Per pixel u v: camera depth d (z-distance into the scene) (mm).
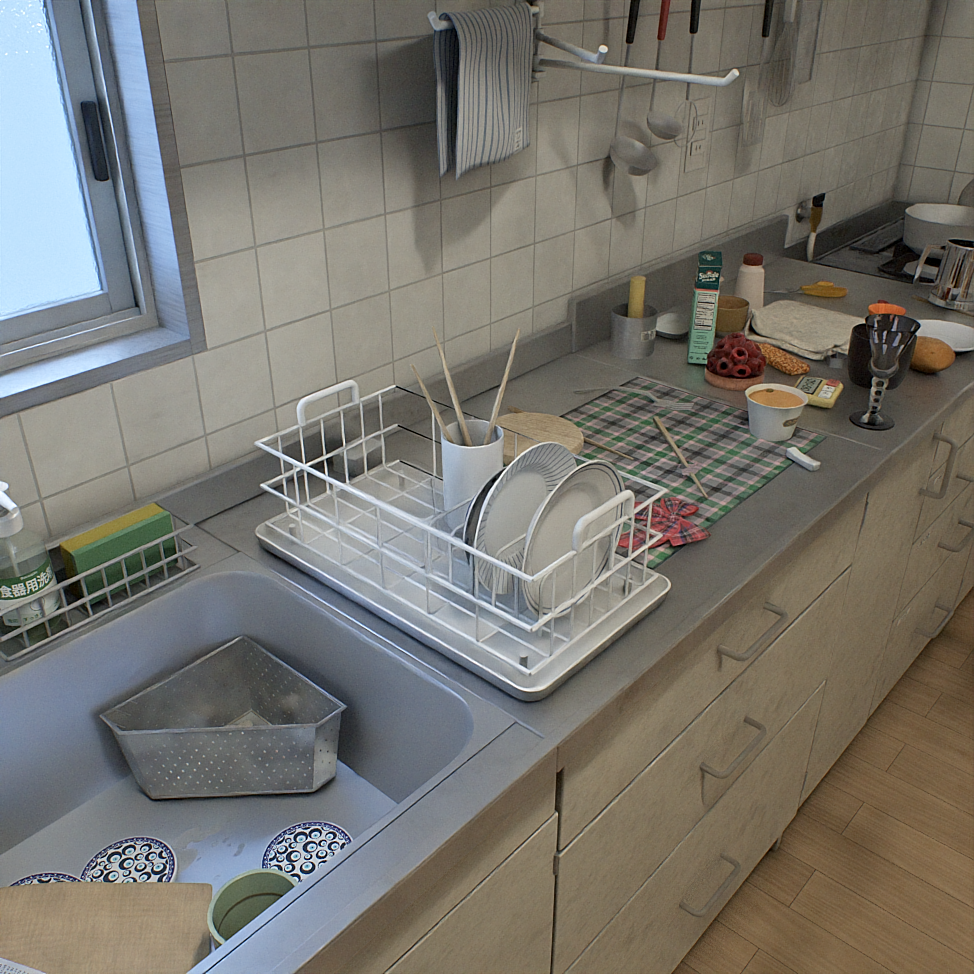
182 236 1097
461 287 1478
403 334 1417
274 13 1090
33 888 948
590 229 1677
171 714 1127
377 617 1064
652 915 1341
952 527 1982
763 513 1253
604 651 1012
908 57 2455
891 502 1565
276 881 909
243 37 1072
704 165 1883
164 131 1039
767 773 1541
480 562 984
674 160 1803
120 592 1099
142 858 1022
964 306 1913
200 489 1218
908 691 2223
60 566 1094
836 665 1646
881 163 2550
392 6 1209
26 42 1014
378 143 1264
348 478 1336
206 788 1092
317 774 1096
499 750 889
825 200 2363
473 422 1148
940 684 2243
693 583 1118
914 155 2618
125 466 1141
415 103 1289
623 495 951
